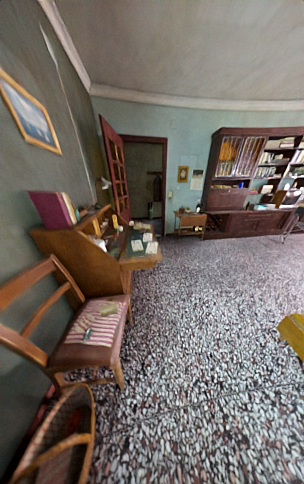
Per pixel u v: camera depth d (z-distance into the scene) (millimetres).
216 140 2246
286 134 2312
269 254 2370
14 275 616
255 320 1233
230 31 1292
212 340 1068
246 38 1355
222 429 730
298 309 1362
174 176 2560
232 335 1108
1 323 568
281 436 737
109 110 1981
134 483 632
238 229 2926
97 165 1935
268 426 753
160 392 819
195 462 664
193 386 843
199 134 2308
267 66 1644
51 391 823
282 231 3229
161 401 791
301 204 2994
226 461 671
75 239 747
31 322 591
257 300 1438
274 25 1302
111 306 807
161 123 2146
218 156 2264
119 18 1200
